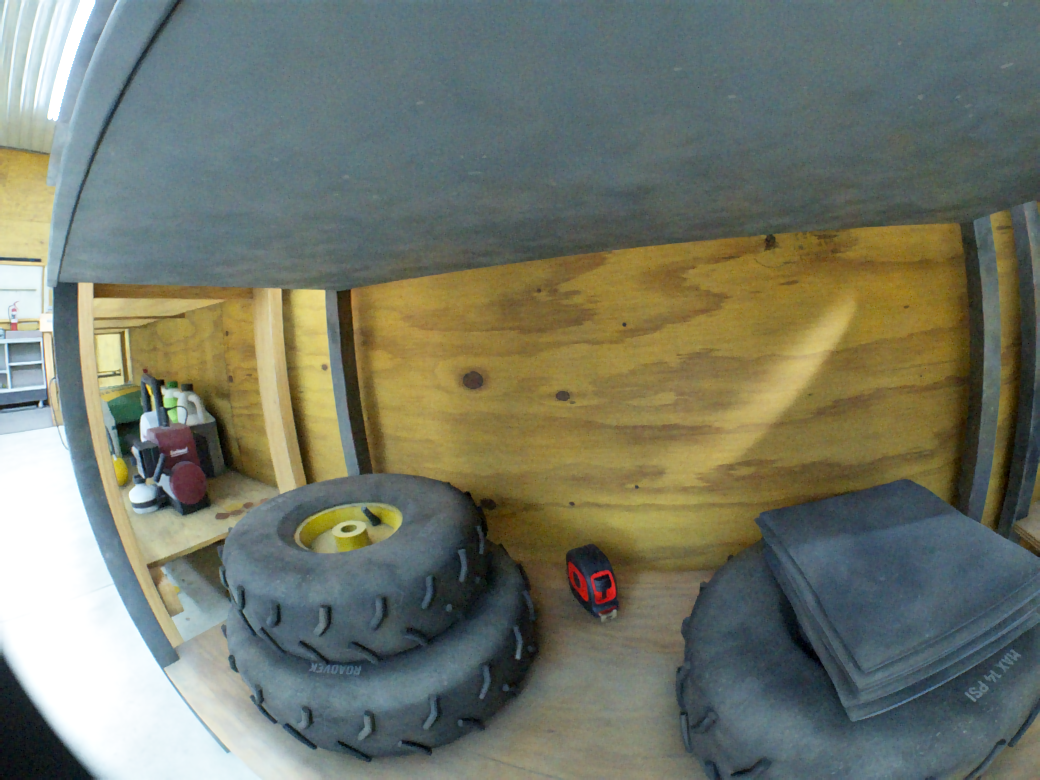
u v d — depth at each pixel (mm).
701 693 206
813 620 206
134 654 212
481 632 311
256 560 246
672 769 199
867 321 514
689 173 226
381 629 244
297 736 161
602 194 259
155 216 140
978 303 411
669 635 401
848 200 294
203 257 247
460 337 677
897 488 322
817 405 534
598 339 616
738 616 269
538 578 556
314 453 793
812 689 168
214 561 657
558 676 343
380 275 511
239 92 82
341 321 673
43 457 682
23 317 1380
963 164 183
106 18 73
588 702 300
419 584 282
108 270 192
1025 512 356
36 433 892
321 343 773
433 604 286
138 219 133
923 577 184
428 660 260
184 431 639
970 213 326
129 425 885
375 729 187
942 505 262
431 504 418
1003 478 431
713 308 573
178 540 464
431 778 179
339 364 666
